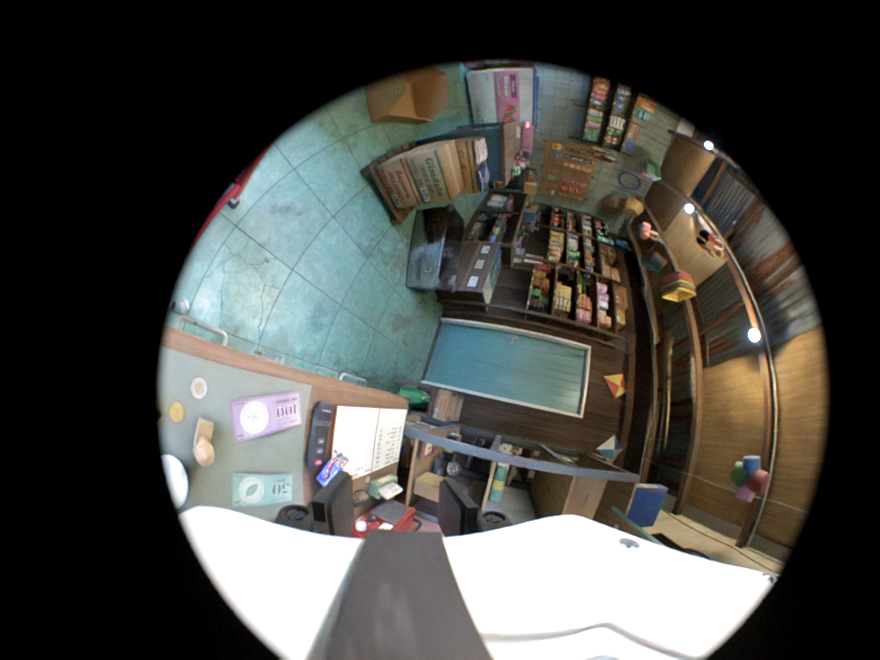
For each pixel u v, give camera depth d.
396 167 0.424
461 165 0.575
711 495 0.608
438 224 1.077
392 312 1.322
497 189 1.864
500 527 0.054
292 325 0.528
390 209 0.779
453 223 1.148
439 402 1.603
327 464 0.277
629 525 0.410
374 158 0.362
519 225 1.940
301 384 0.219
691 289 0.814
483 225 2.176
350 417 0.359
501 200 2.145
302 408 0.227
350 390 0.355
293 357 0.583
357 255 0.756
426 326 1.965
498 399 2.073
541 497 0.975
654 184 0.867
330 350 0.829
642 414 1.918
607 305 1.870
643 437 1.879
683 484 0.872
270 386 0.154
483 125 0.557
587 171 1.255
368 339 1.145
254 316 0.304
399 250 1.096
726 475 0.535
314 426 0.250
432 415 1.593
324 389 0.278
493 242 1.875
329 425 0.288
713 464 0.684
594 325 1.913
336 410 0.315
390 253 1.021
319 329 0.707
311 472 0.249
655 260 1.163
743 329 0.595
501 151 0.568
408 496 0.682
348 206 0.487
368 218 0.668
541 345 2.199
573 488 0.678
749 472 0.256
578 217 2.312
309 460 0.237
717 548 0.286
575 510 0.671
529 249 2.341
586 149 0.882
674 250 1.075
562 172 1.455
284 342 0.508
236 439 0.091
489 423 2.048
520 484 1.340
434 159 0.415
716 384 0.781
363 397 0.406
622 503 0.652
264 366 0.139
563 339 2.111
